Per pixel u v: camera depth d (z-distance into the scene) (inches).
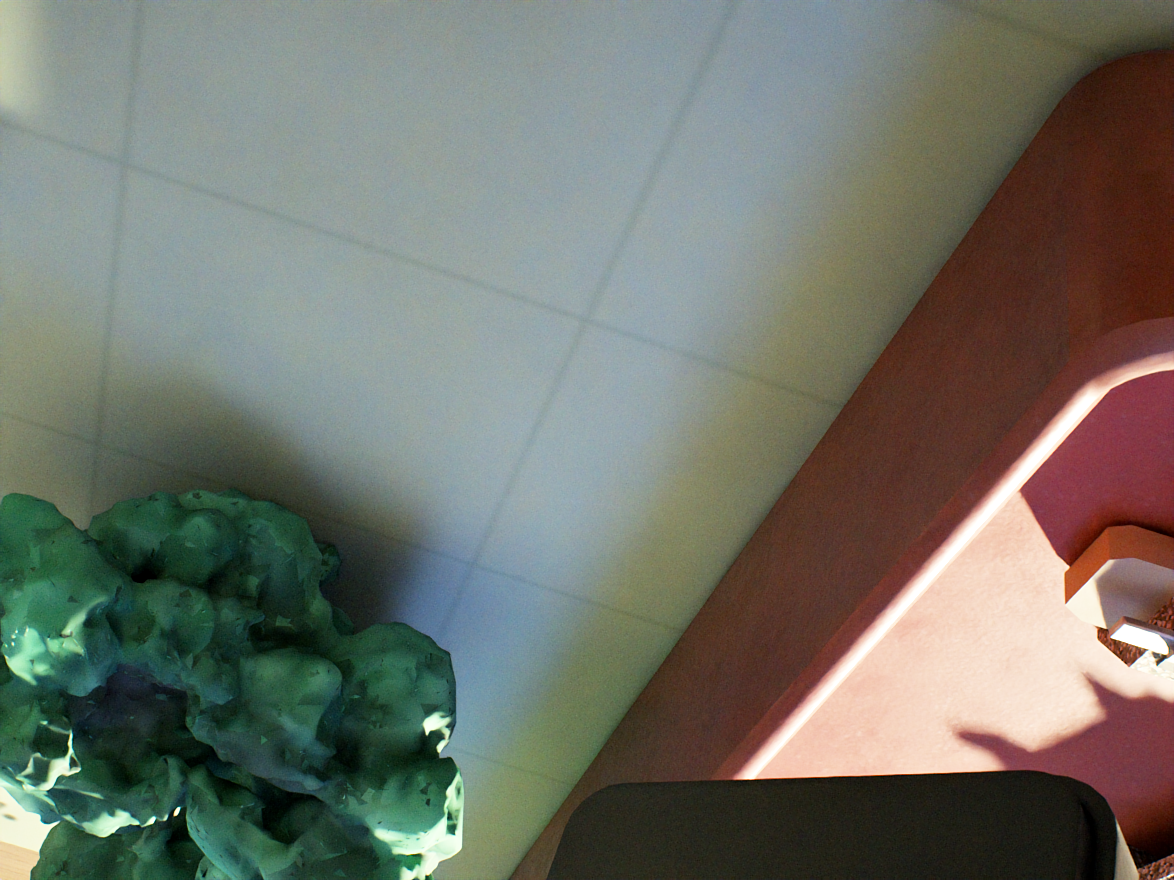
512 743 9.46
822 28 5.29
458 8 5.49
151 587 6.74
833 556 5.94
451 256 6.42
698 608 8.03
